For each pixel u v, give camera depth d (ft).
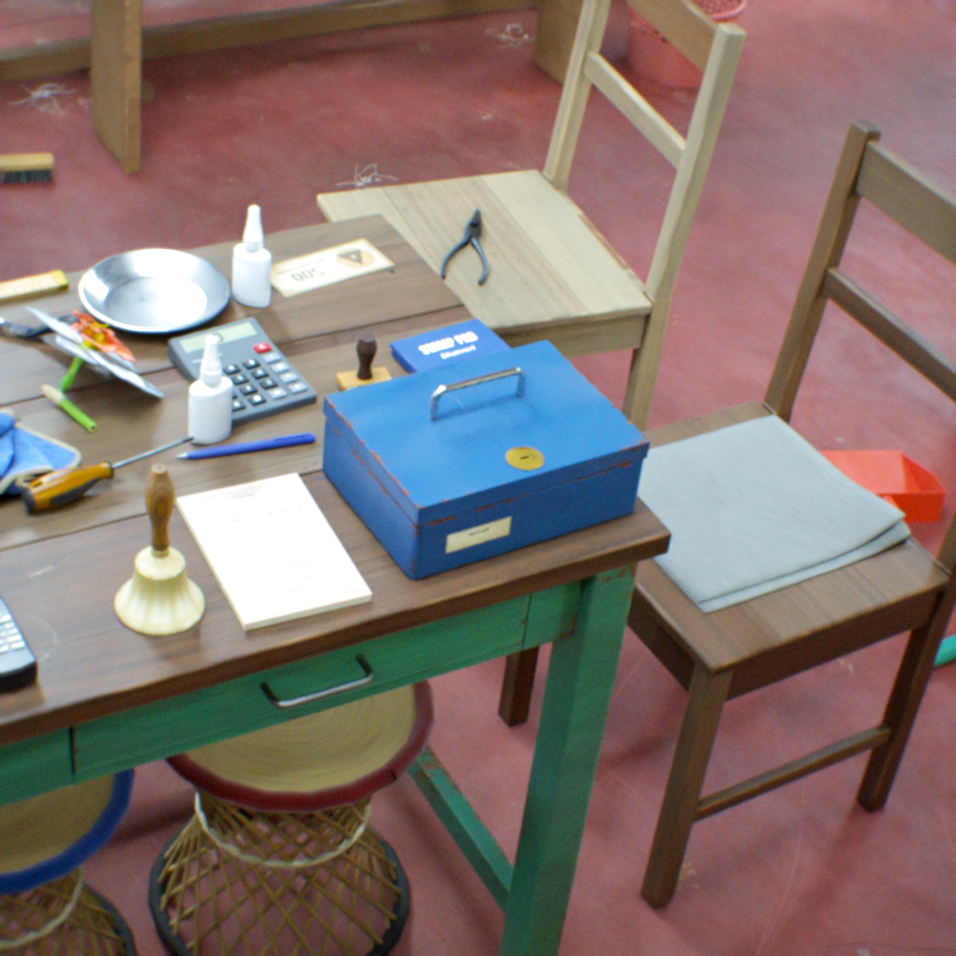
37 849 6.516
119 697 5.366
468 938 7.910
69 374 6.366
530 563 5.977
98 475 5.988
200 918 7.842
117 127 12.571
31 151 12.777
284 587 5.722
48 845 6.536
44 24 14.383
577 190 13.069
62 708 5.281
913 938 8.129
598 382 11.246
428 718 7.209
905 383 11.593
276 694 5.845
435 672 6.178
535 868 7.138
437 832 8.362
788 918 8.161
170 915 7.836
